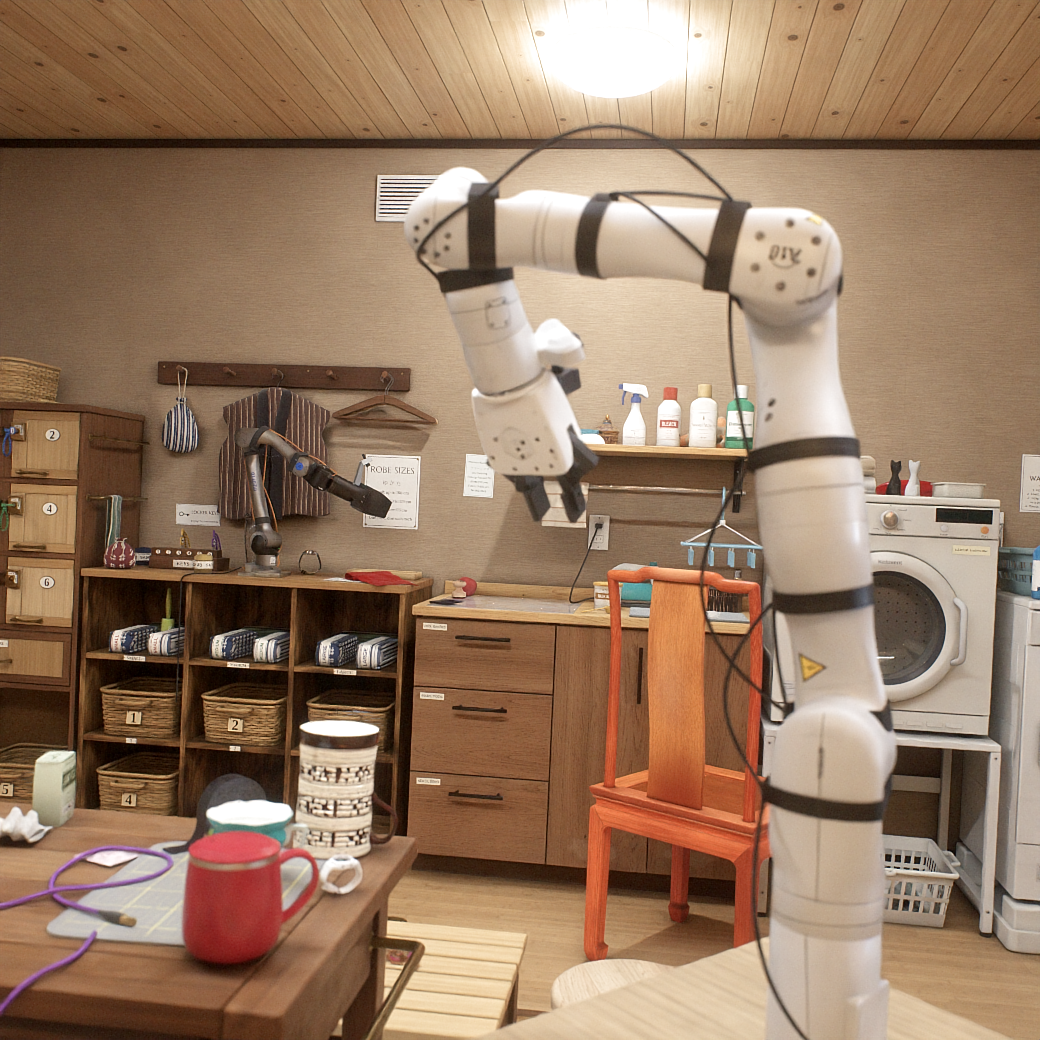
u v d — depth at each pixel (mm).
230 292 3933
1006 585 3381
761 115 3456
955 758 3623
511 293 1049
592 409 3768
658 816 2680
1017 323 3585
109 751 3766
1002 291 3590
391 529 3865
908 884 3263
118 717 3586
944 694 3150
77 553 3582
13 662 3614
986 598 3132
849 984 883
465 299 1035
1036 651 3007
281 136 3865
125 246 3983
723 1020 1037
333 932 1103
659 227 935
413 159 3842
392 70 3226
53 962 1006
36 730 4025
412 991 1639
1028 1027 2543
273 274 3912
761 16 2771
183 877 1233
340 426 3885
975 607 3137
